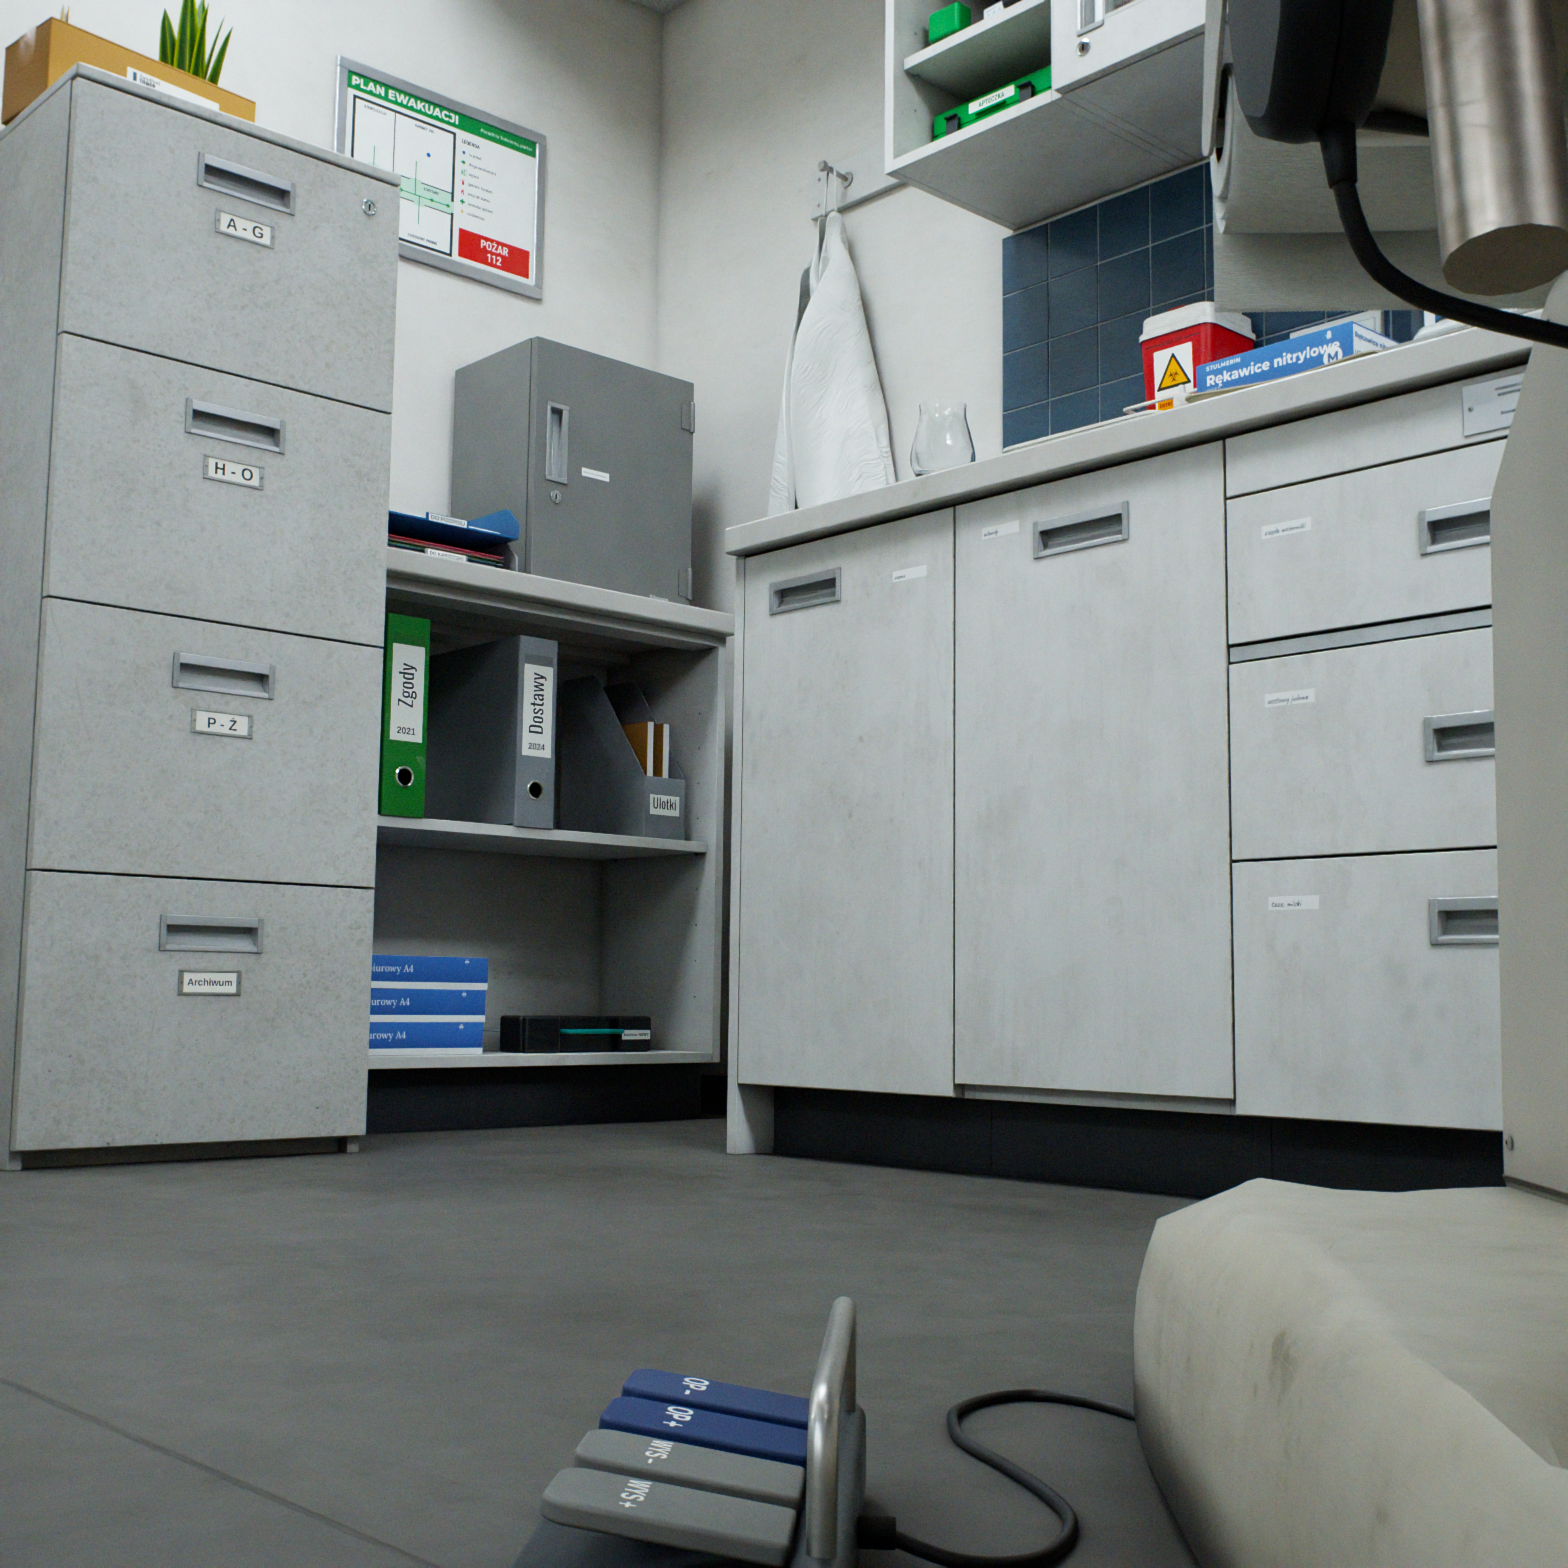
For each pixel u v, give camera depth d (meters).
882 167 3.324
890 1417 0.958
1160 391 2.672
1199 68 2.550
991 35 2.803
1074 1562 0.714
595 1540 0.660
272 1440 0.893
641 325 3.775
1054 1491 0.796
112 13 3.052
